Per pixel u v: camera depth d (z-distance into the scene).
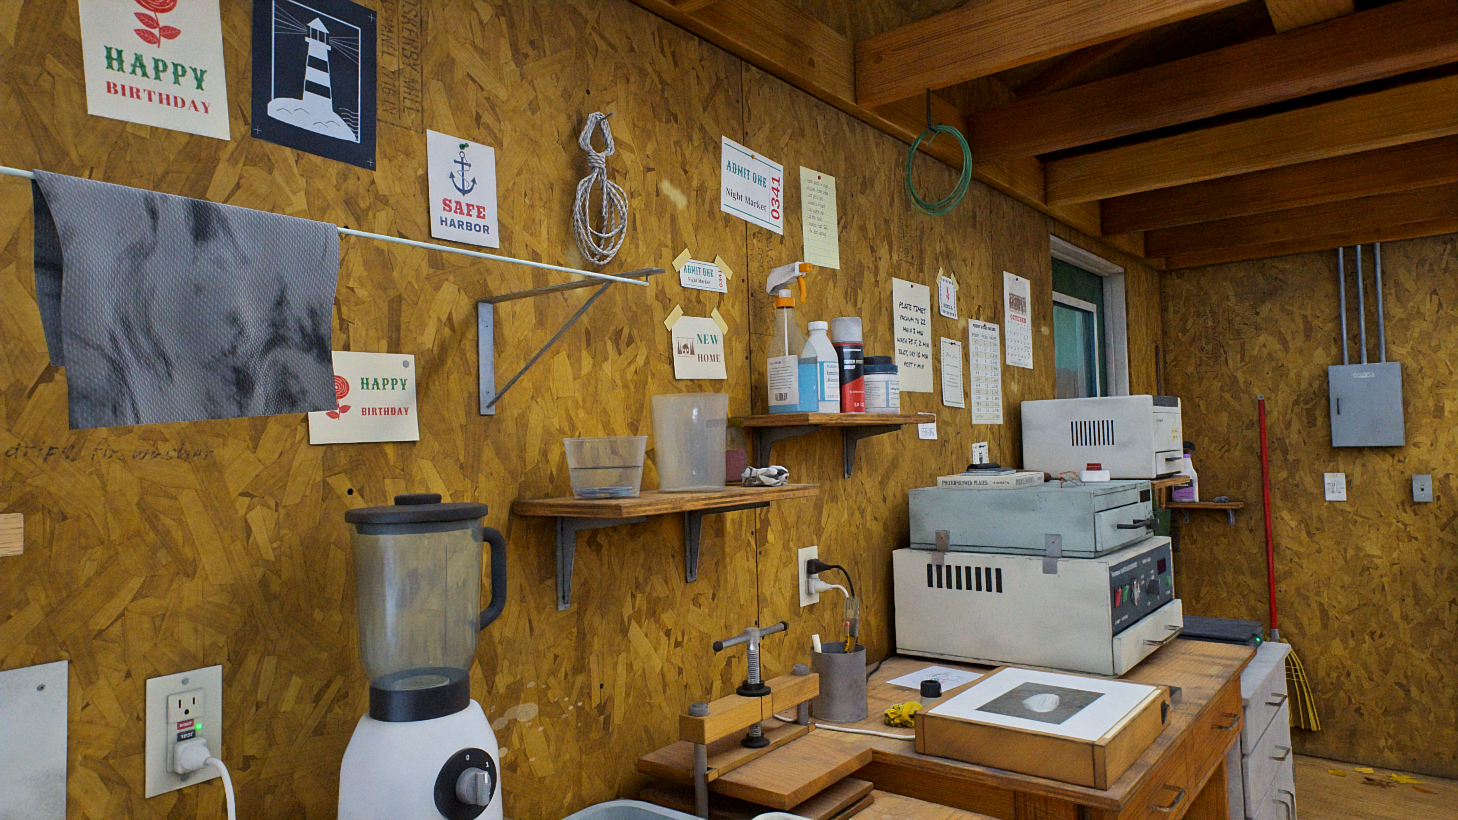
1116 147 2.926
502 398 1.296
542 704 1.328
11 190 0.869
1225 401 4.167
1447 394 3.709
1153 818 1.503
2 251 0.861
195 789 0.967
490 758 0.992
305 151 1.087
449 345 1.231
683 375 1.600
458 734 0.978
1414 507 3.766
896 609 2.097
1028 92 3.015
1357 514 3.877
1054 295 3.436
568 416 1.391
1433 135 2.433
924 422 1.954
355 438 1.118
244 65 1.039
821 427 1.953
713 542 1.650
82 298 0.621
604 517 1.192
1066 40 1.776
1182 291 4.277
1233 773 2.182
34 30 0.890
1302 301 3.998
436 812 0.945
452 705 0.992
